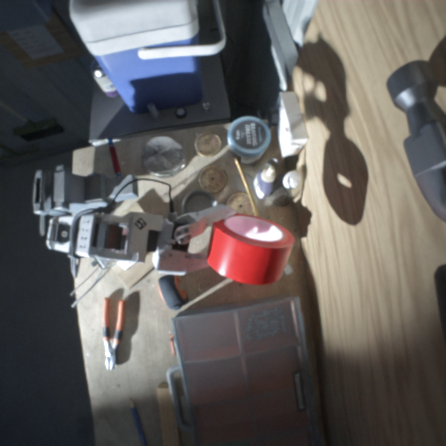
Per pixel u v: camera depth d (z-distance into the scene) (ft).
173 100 2.132
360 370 1.040
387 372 0.832
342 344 1.236
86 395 4.269
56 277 4.701
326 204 1.310
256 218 1.134
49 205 1.505
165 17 1.255
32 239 4.851
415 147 0.451
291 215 1.882
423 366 0.652
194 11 1.292
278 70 2.159
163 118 2.246
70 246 0.932
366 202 0.918
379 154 0.785
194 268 1.003
